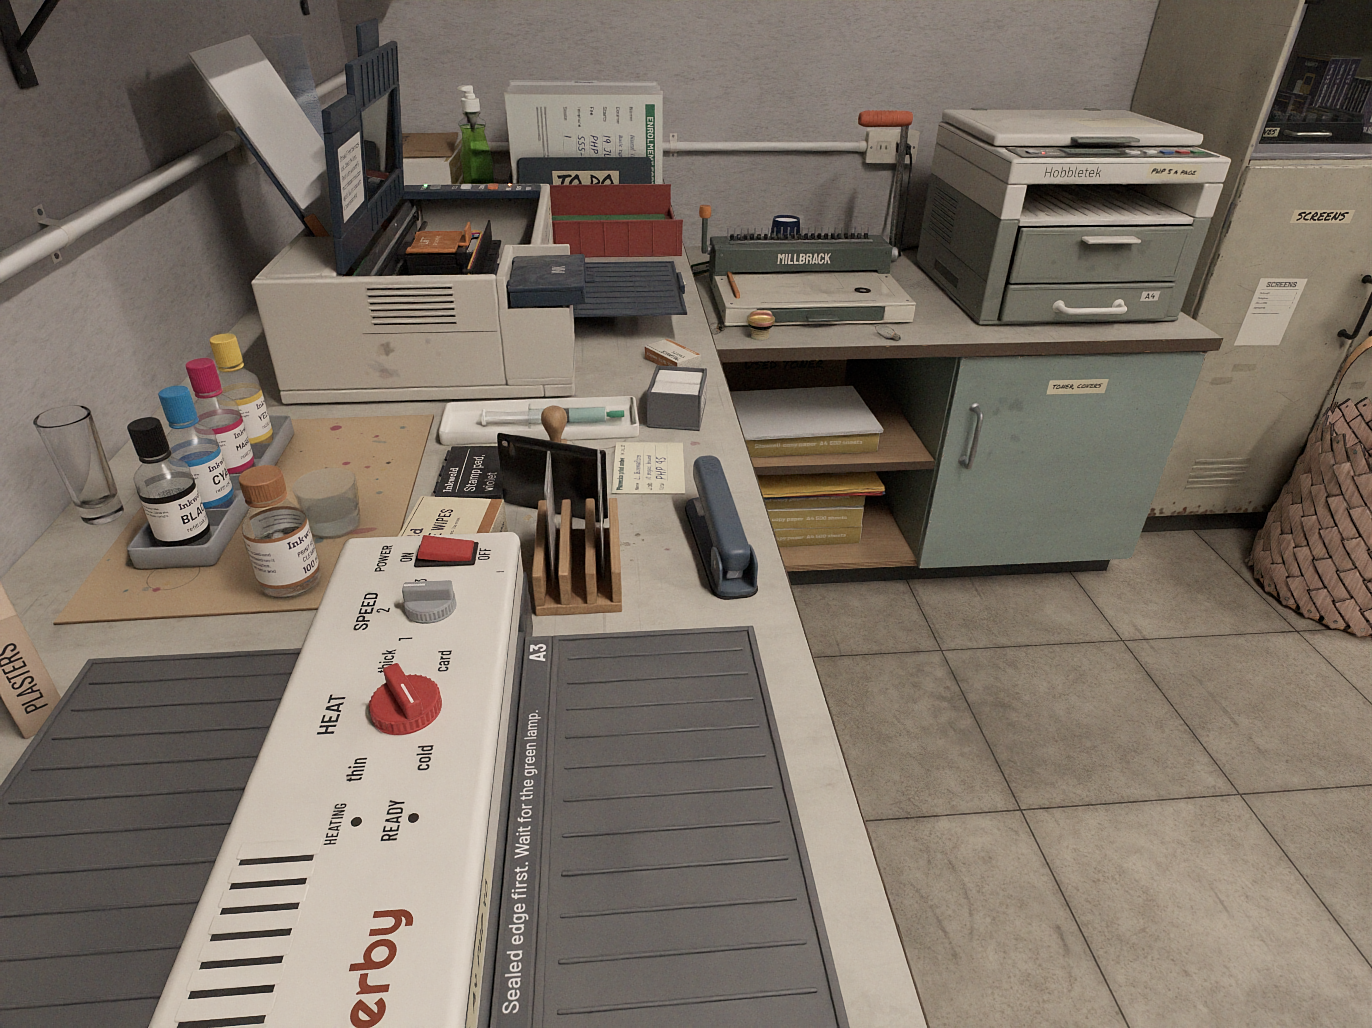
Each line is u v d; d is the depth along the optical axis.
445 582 0.544
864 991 0.452
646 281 1.263
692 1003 0.402
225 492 0.799
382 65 1.066
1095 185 1.825
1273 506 2.039
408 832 0.413
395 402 1.018
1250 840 1.439
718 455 0.924
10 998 0.400
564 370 1.009
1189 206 1.616
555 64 1.867
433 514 0.740
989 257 1.623
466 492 0.827
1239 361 1.893
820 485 1.846
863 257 1.789
